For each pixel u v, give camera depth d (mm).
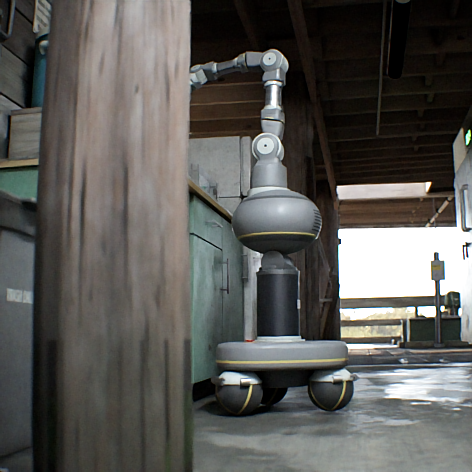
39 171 1078
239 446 1714
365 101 5719
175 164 1084
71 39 1056
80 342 982
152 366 1009
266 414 2385
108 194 1024
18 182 2286
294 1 3299
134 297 1010
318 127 5395
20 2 2496
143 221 1034
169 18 1118
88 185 1014
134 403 985
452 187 9113
